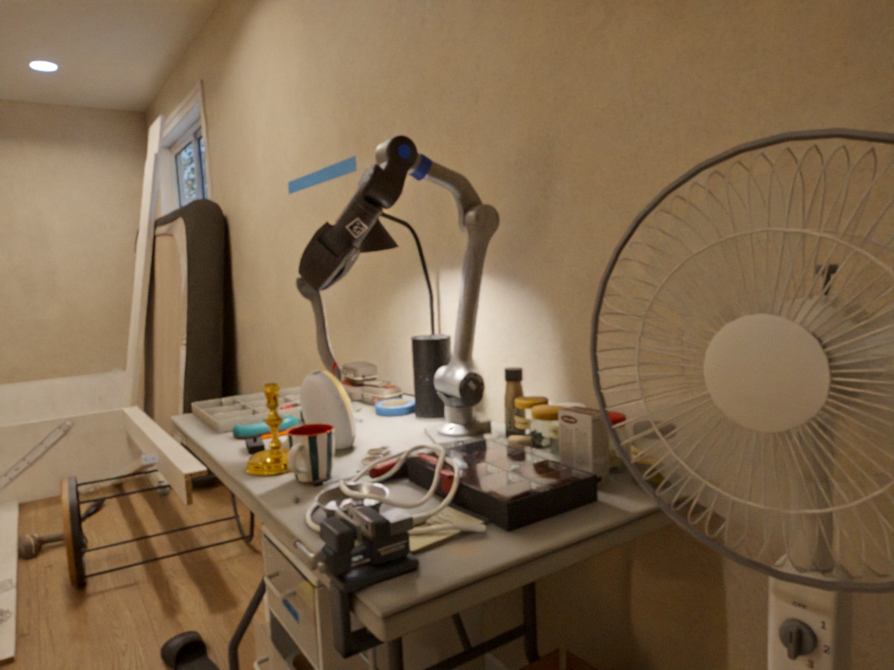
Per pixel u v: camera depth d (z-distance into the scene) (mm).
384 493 964
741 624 1019
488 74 1413
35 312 4675
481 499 911
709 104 976
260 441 1329
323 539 744
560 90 1235
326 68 2116
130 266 5006
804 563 645
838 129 524
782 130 888
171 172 4751
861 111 803
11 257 4571
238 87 2932
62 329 4777
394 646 1014
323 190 2237
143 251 4024
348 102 2005
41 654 1892
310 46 2207
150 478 3463
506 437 1337
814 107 850
